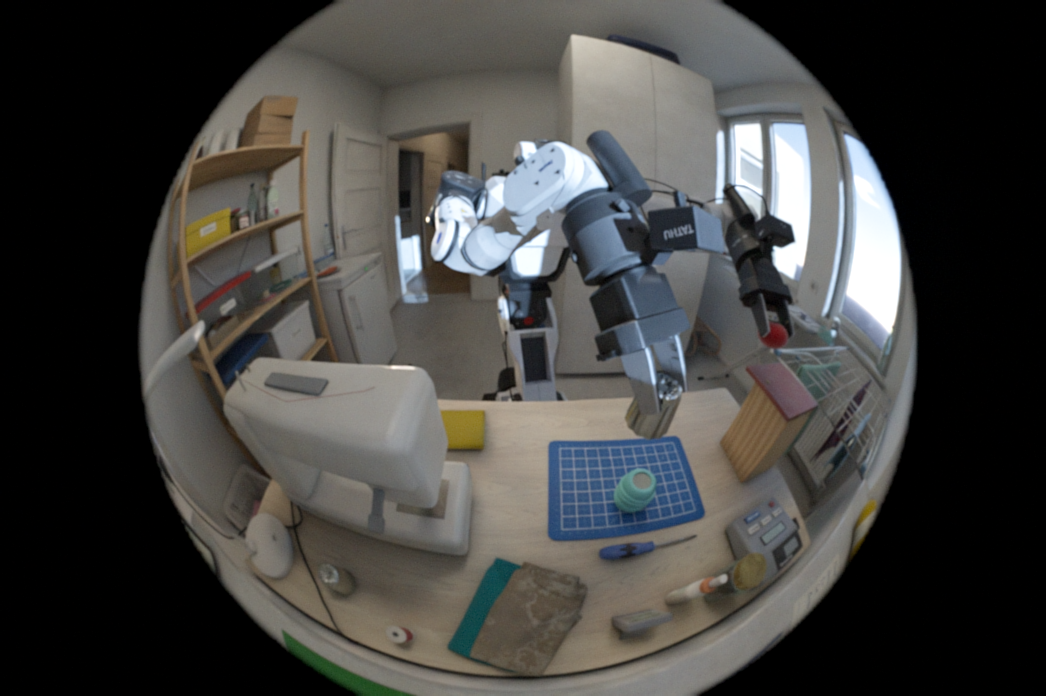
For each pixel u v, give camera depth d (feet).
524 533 1.160
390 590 0.734
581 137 3.636
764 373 1.263
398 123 6.287
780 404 0.998
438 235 1.437
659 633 0.518
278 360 0.841
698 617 0.521
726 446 1.502
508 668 0.399
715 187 3.925
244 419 0.557
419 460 0.699
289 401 0.645
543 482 1.457
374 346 5.525
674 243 0.563
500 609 0.692
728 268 5.203
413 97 5.768
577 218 0.783
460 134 15.283
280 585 0.392
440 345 7.364
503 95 6.140
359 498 0.977
